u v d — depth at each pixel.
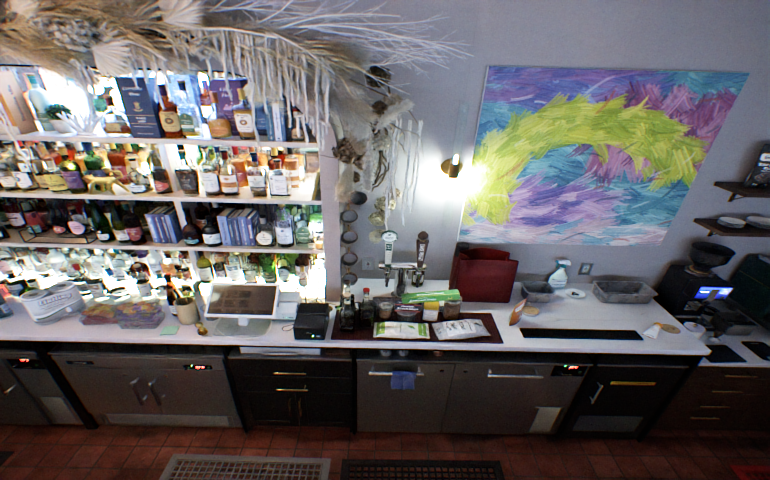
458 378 2.253
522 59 1.908
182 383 2.292
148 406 2.419
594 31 1.840
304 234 2.192
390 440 2.546
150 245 2.202
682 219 2.403
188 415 2.508
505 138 2.083
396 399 2.366
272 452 2.447
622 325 2.258
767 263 2.399
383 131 2.108
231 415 2.468
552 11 1.796
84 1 1.474
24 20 1.424
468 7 1.789
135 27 1.440
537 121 2.032
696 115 2.012
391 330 2.079
